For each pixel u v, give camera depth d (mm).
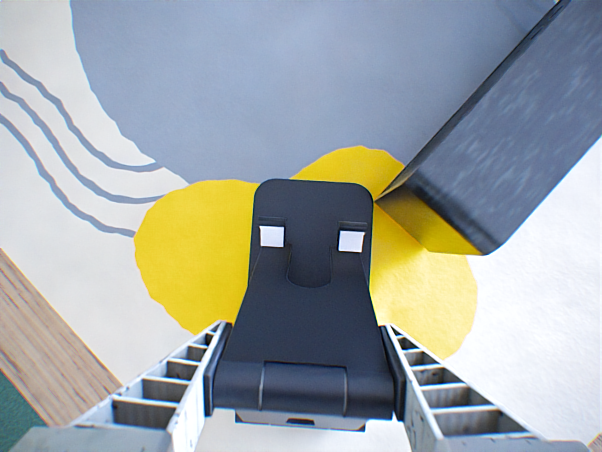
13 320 225
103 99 232
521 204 141
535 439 79
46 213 228
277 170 226
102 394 221
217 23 233
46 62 234
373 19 231
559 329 217
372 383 110
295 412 110
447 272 220
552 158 142
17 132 232
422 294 220
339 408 108
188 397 95
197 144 229
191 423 97
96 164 229
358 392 108
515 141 143
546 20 193
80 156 230
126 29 234
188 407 94
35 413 485
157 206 227
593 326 216
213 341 123
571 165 142
